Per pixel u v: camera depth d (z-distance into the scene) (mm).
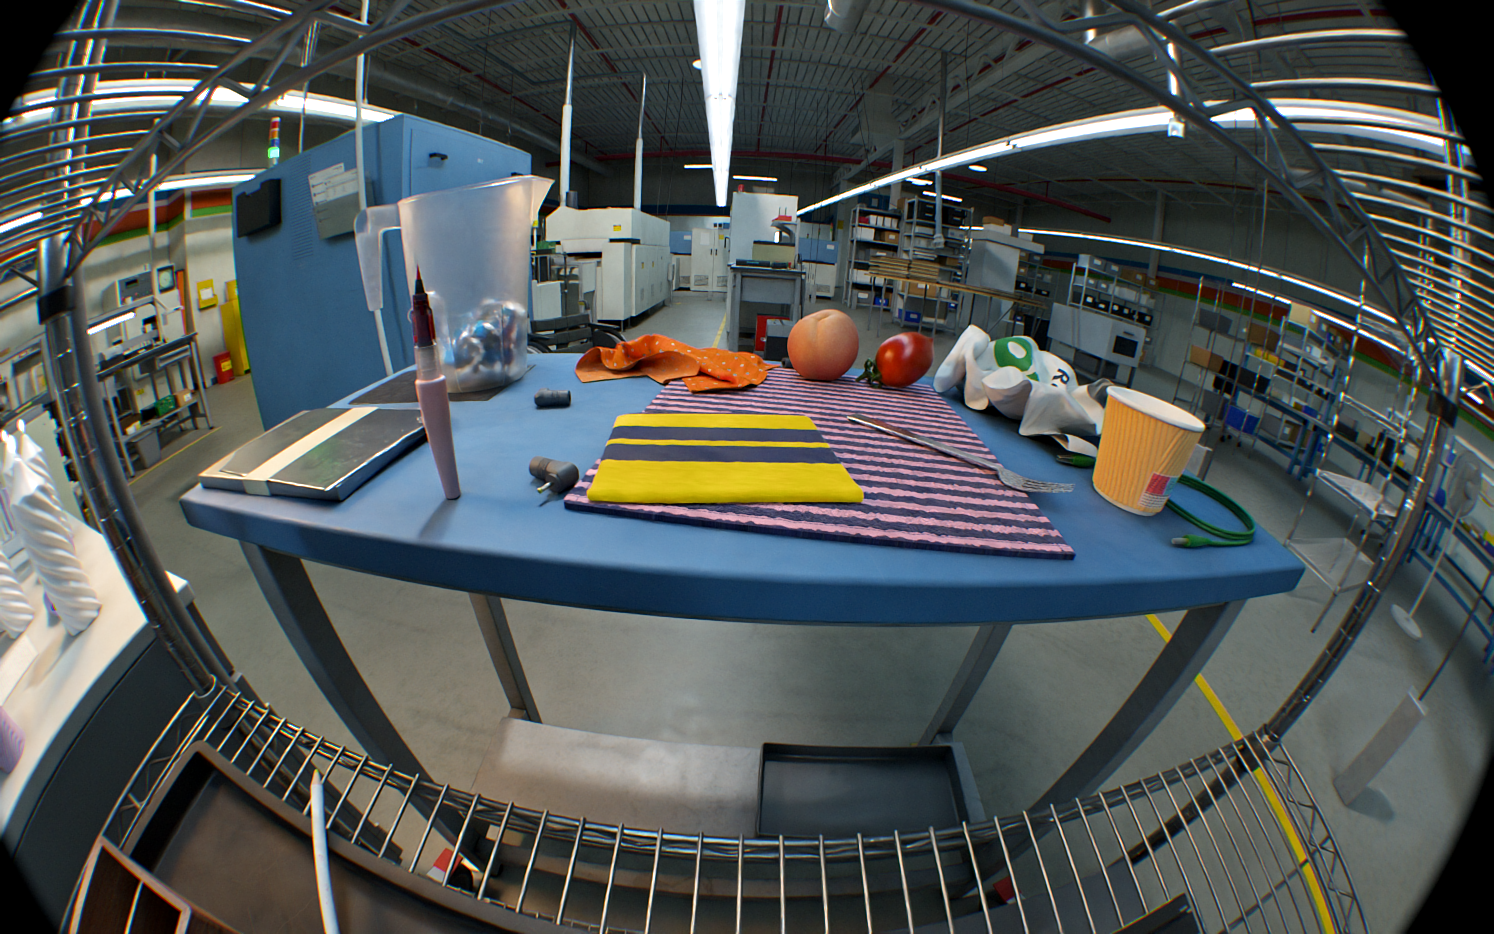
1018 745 955
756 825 582
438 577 227
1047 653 1234
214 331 3922
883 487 291
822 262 11079
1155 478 262
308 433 311
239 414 2907
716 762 713
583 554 221
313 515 226
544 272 3873
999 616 224
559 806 609
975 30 4731
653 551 227
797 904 660
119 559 151
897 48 6127
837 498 268
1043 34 63
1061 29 61
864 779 680
